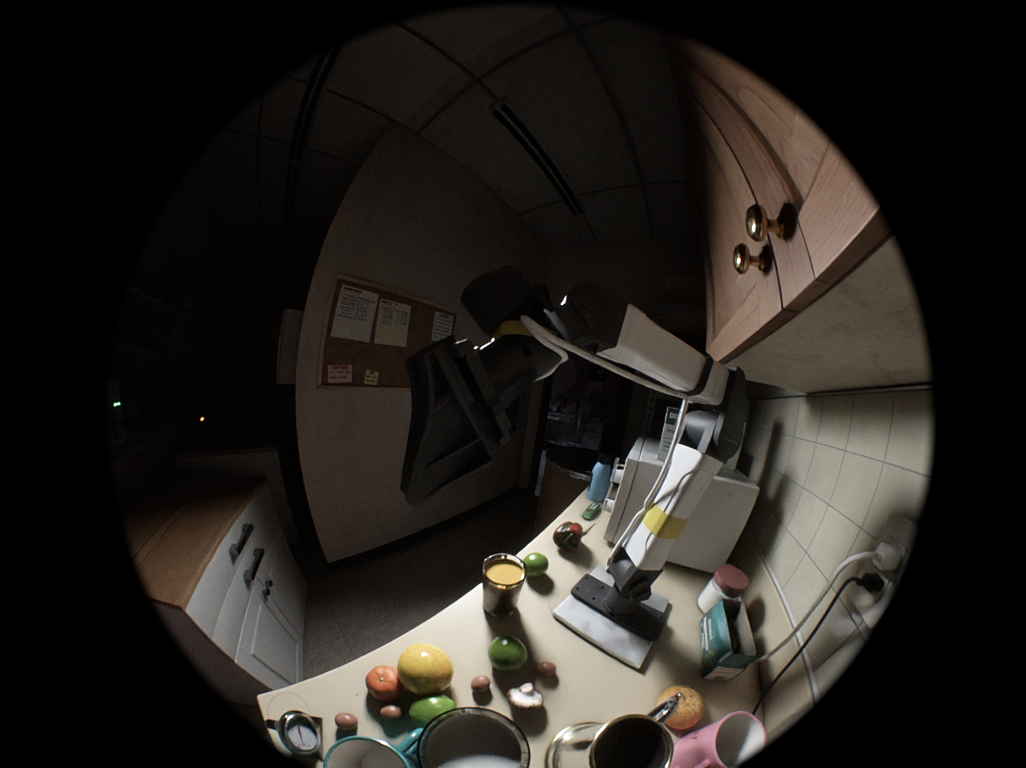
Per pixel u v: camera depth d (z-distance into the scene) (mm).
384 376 1075
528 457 2439
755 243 102
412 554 1273
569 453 1423
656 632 213
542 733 79
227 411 1394
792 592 109
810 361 121
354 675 104
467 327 1506
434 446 153
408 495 145
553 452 1414
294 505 1178
